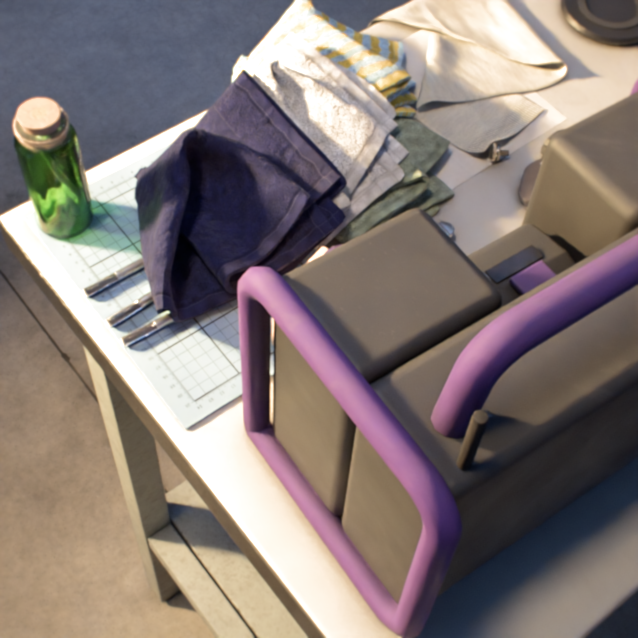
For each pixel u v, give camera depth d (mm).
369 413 519
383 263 583
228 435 739
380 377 551
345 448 607
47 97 2149
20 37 2244
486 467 516
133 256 819
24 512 1646
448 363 547
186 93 2177
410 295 571
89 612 1563
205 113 840
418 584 562
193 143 793
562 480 626
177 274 791
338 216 799
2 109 2124
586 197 641
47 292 826
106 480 1683
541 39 972
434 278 579
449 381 500
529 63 957
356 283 574
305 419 639
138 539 1404
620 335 562
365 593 666
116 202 848
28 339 1823
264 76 820
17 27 2260
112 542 1626
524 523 654
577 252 676
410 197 836
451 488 509
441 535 505
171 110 2147
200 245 781
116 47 2242
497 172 892
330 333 555
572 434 553
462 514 538
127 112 2138
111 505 1660
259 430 723
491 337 479
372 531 628
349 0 2367
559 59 952
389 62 878
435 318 563
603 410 555
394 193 836
